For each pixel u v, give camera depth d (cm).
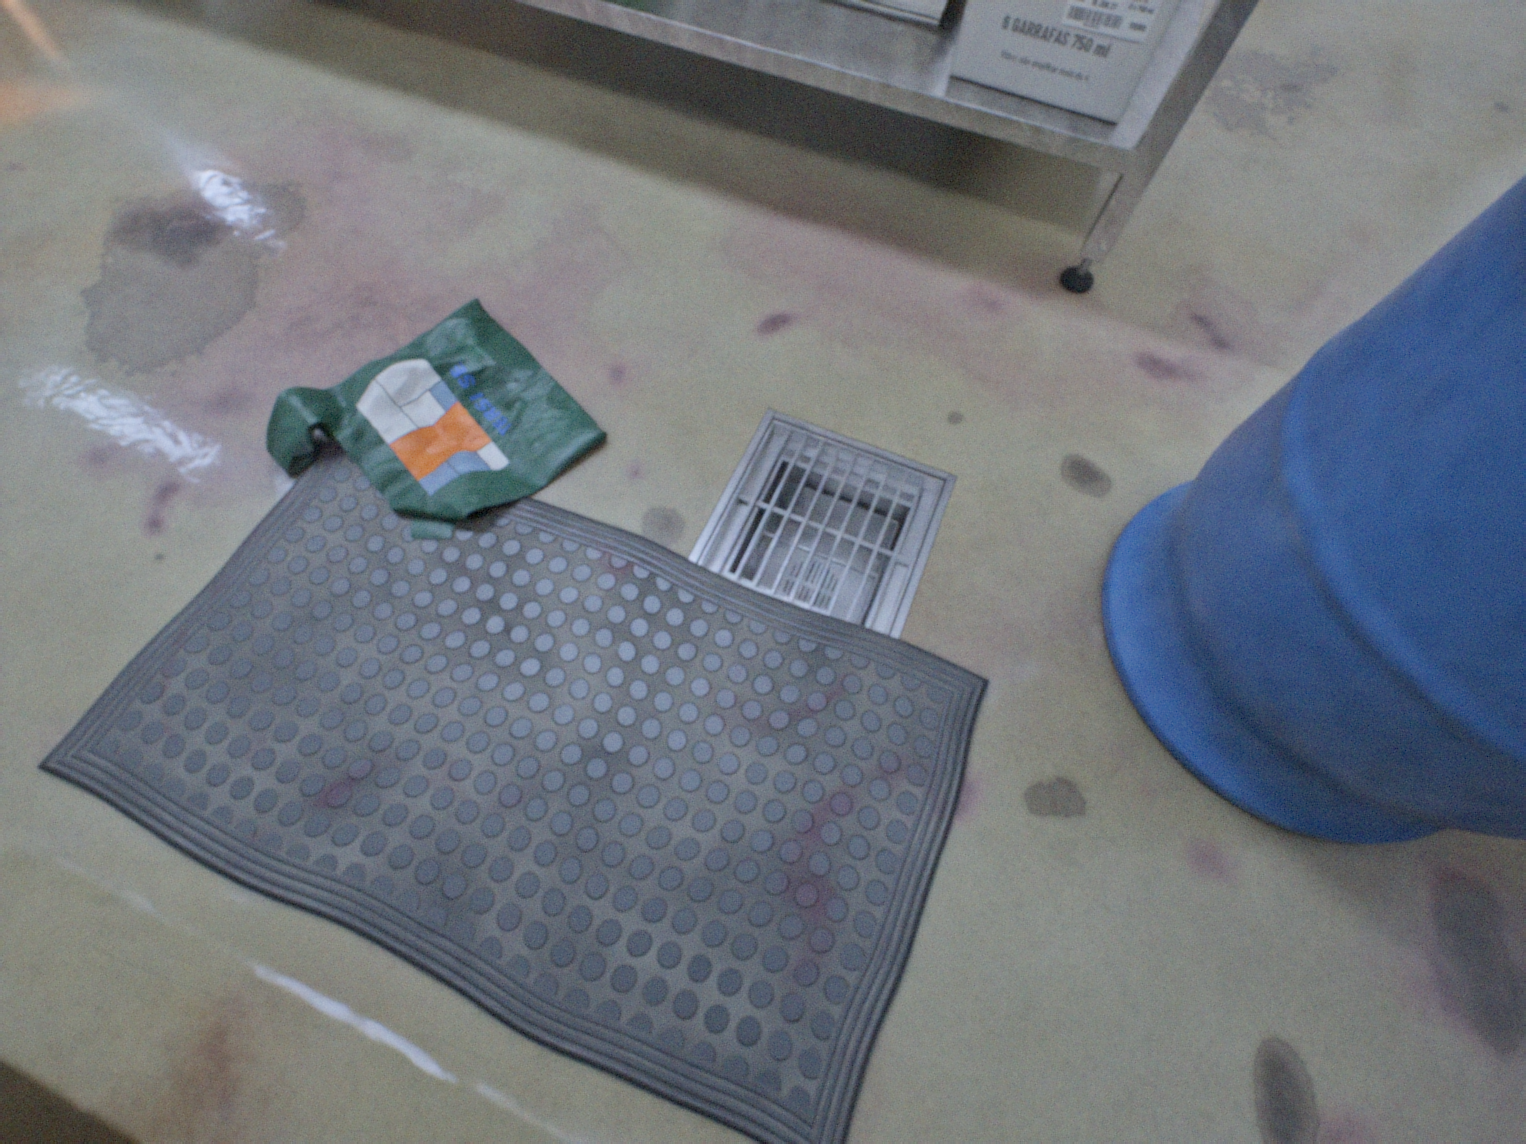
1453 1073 57.6
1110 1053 57.4
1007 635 73.2
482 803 63.8
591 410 84.1
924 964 59.8
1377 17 129.2
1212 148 110.4
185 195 98.1
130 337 86.7
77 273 91.0
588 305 91.5
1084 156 80.2
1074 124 79.3
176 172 100.1
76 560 73.4
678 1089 55.0
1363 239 102.2
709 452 82.0
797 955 59.3
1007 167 106.7
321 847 61.8
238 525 75.9
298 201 98.3
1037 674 71.4
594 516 77.8
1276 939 61.5
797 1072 55.8
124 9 117.2
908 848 63.3
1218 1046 57.9
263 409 82.6
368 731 66.3
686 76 114.2
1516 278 34.6
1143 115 80.5
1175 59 85.7
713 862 62.3
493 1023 56.9
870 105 112.4
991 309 93.6
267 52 113.3
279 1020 56.5
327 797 63.6
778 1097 55.0
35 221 94.9
